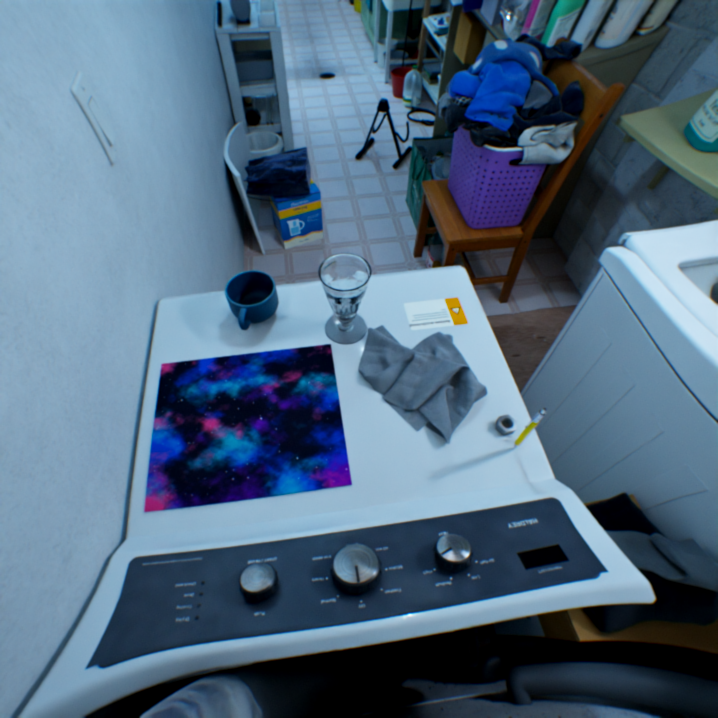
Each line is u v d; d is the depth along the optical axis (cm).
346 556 51.6
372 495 64.9
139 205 86.5
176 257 109.4
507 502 60.2
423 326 84.1
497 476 66.3
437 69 325.6
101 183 69.5
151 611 48.6
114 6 90.5
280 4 499.9
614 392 99.5
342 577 49.0
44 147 55.3
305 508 63.9
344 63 394.6
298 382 76.6
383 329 83.5
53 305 52.6
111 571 54.1
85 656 45.7
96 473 58.1
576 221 215.9
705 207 142.7
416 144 230.9
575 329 112.9
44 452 47.4
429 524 57.7
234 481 66.1
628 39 165.4
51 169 55.7
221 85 215.6
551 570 49.5
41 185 53.1
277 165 205.1
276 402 74.2
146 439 70.7
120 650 45.2
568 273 221.4
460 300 88.1
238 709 40.9
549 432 132.9
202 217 144.1
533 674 74.7
